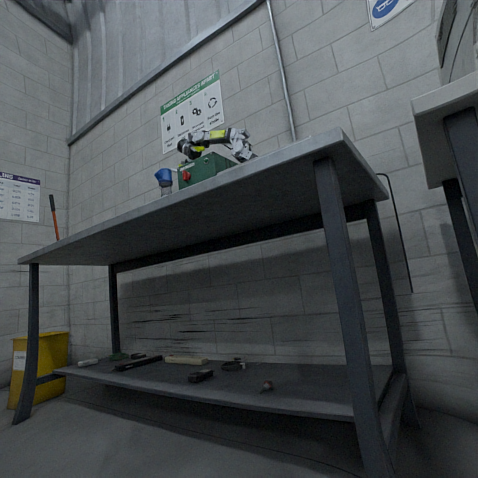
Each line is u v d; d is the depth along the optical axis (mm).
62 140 3154
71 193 3064
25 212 2706
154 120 2339
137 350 2190
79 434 1274
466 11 762
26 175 2778
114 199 2559
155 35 2482
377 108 1357
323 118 1512
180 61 2233
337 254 684
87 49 3246
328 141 671
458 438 990
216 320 1787
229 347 1713
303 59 1611
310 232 1494
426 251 1191
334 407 800
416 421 1011
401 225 1257
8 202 2607
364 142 1381
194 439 1101
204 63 2073
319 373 1139
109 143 2708
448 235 1148
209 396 1024
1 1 3087
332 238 695
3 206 2570
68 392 1895
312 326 1442
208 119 1986
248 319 1657
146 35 2566
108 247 1543
